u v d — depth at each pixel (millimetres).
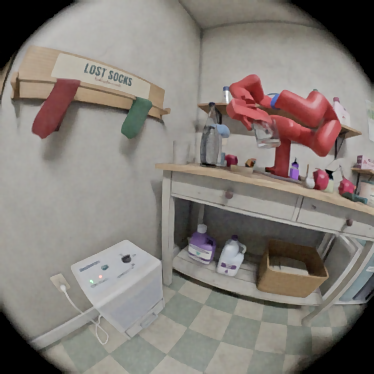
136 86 478
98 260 411
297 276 414
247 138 908
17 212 178
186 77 802
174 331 465
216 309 633
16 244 161
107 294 277
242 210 487
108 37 231
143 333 421
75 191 394
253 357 222
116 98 421
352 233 195
